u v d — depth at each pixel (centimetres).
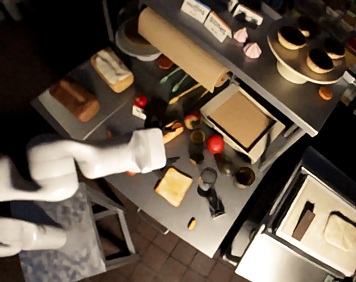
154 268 120.3
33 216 44.4
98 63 57.3
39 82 93.1
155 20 50.5
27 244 32.6
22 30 84.8
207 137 86.6
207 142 82.2
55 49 102.7
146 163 35.9
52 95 45.5
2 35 74.5
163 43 54.7
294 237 85.4
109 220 111.2
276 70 59.1
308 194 95.6
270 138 97.7
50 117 48.8
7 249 24.4
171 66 84.2
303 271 92.3
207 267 141.9
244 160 93.4
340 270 92.3
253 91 210.2
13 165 15.9
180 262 132.3
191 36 48.2
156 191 68.1
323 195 99.7
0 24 73.1
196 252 141.1
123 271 107.0
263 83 55.3
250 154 90.1
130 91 69.3
